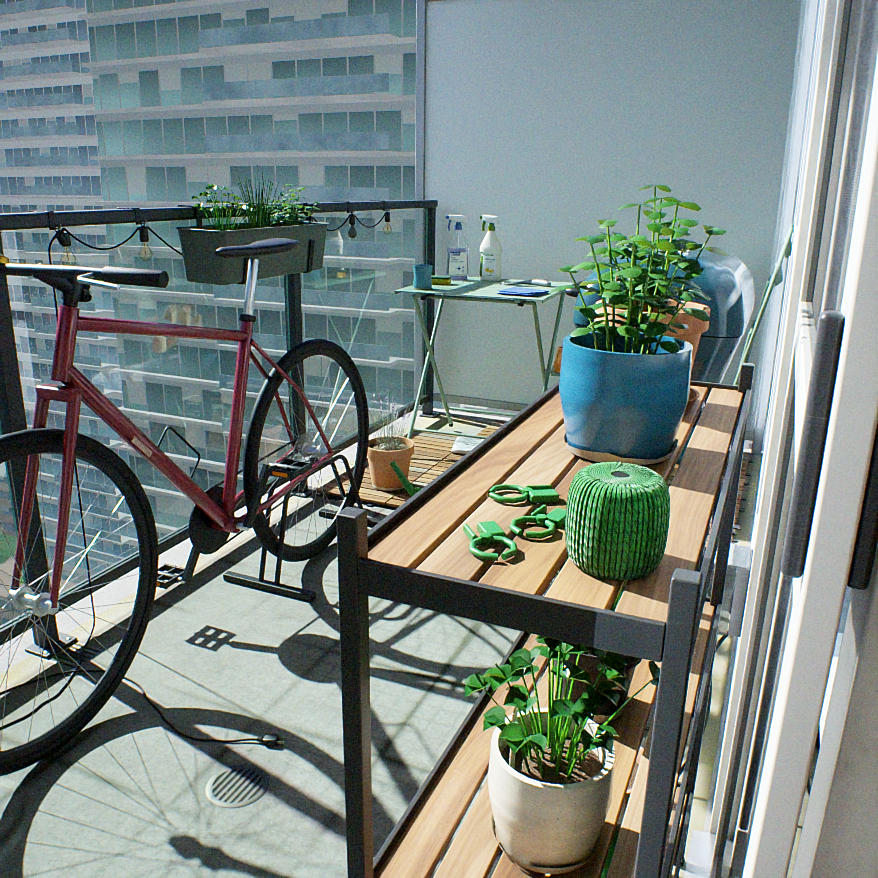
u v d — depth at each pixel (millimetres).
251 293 2064
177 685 1868
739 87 3215
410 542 637
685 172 3387
